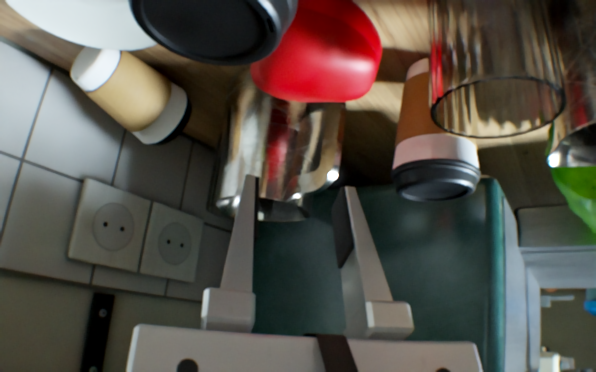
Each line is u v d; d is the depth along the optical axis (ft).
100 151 1.420
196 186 1.782
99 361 1.330
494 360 1.061
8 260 1.131
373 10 0.915
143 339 0.366
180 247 1.634
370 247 0.533
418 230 1.296
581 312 9.022
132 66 1.111
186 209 1.725
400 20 0.935
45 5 0.903
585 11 0.657
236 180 1.115
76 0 0.916
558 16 0.706
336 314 1.369
